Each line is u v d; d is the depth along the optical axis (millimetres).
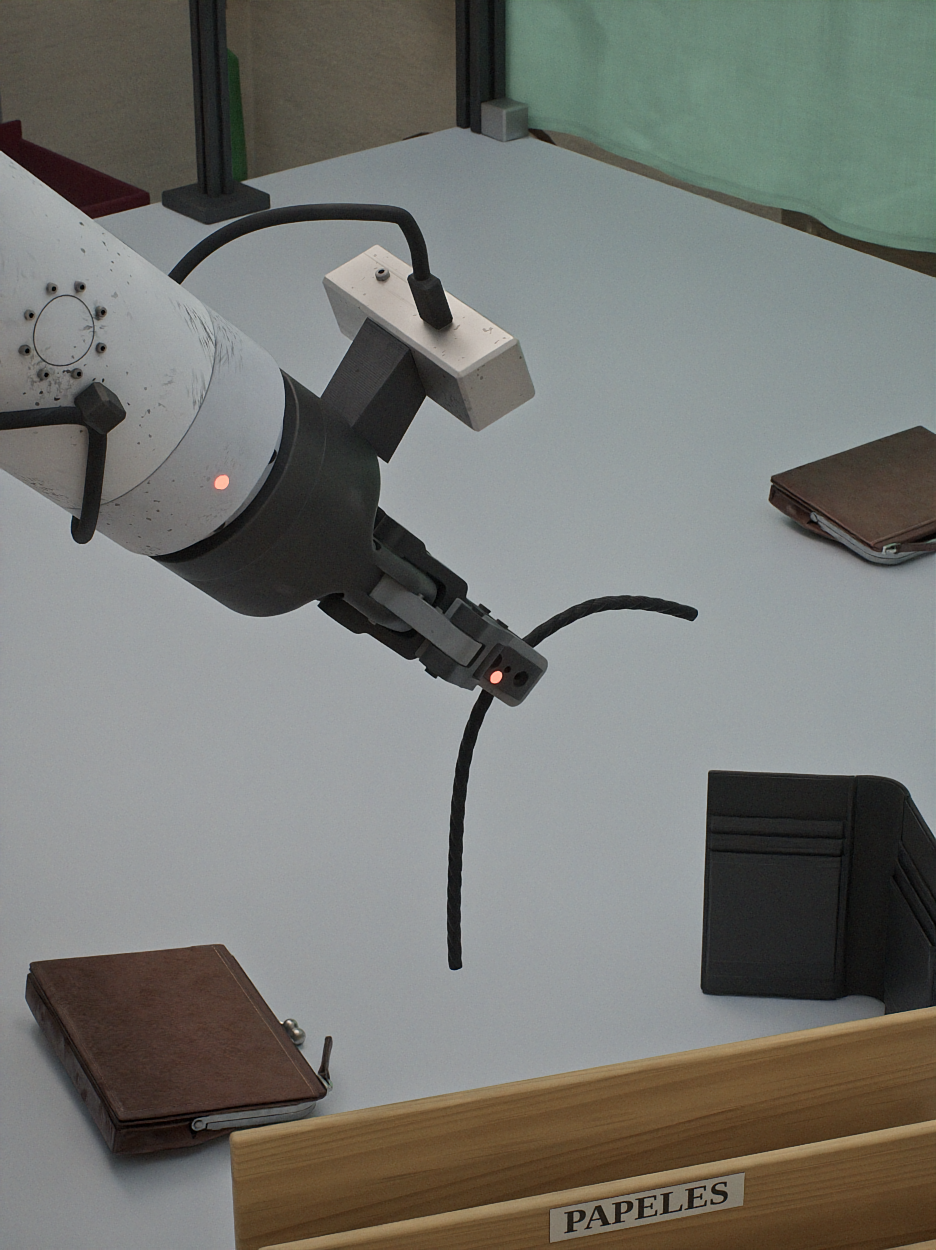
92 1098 1201
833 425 1870
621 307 2060
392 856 1405
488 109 2399
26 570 1687
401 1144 1020
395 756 1491
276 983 1309
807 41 2179
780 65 2201
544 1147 1038
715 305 2062
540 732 1513
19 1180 1183
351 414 984
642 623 1623
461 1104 1020
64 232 876
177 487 921
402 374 981
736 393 1918
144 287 901
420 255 959
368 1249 987
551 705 1539
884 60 2114
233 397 924
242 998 1265
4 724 1523
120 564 1693
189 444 915
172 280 928
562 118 2416
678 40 2268
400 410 988
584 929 1347
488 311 2054
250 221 983
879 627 1617
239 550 951
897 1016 1062
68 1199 1172
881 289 2089
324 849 1411
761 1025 1278
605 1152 1047
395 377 980
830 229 2346
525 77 2415
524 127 2405
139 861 1402
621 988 1304
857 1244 1049
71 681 1565
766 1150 1068
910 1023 1062
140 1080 1194
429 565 1017
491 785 1465
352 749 1498
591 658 1586
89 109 3419
